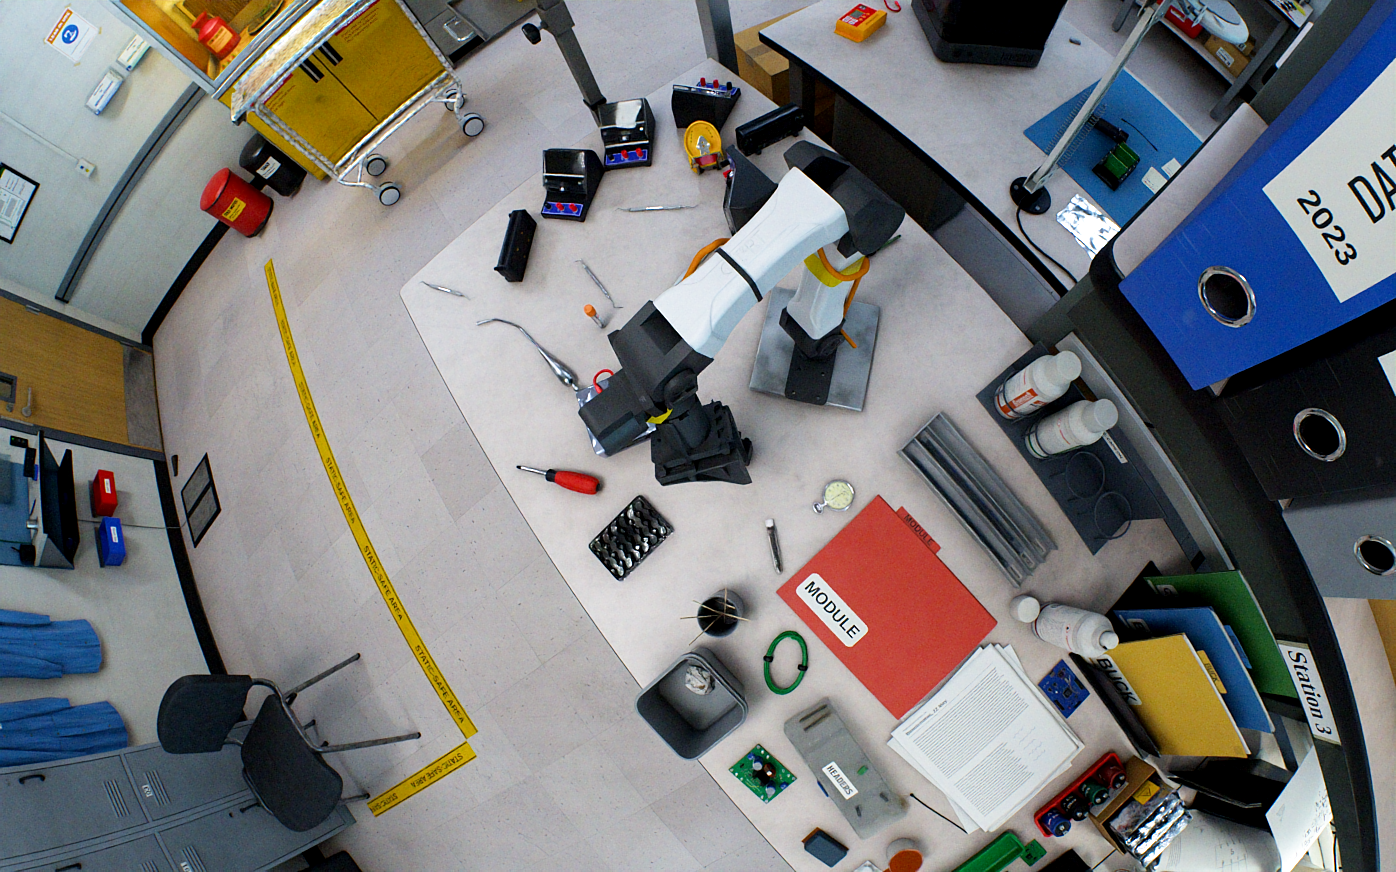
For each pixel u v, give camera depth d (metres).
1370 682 0.153
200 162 1.957
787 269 0.464
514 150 2.068
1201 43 1.463
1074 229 0.834
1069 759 0.669
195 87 1.588
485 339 0.968
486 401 0.943
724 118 0.967
